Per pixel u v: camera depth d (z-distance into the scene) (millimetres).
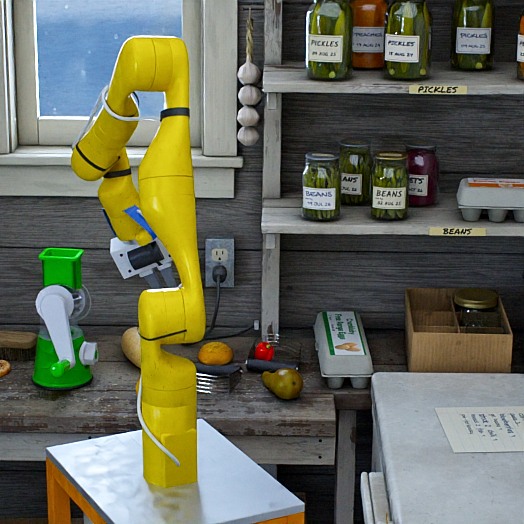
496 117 3166
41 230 3253
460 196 2953
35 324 3325
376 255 3259
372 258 3261
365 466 3408
